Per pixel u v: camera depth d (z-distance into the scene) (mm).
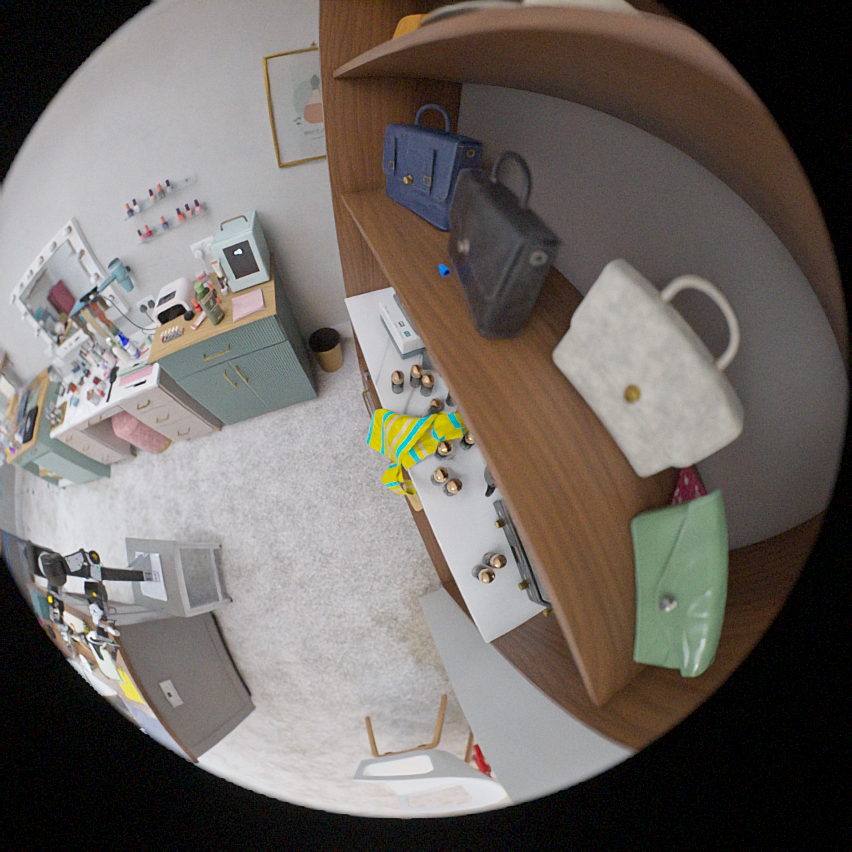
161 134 481
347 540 1298
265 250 1096
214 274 1146
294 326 1519
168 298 901
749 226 99
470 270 376
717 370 155
